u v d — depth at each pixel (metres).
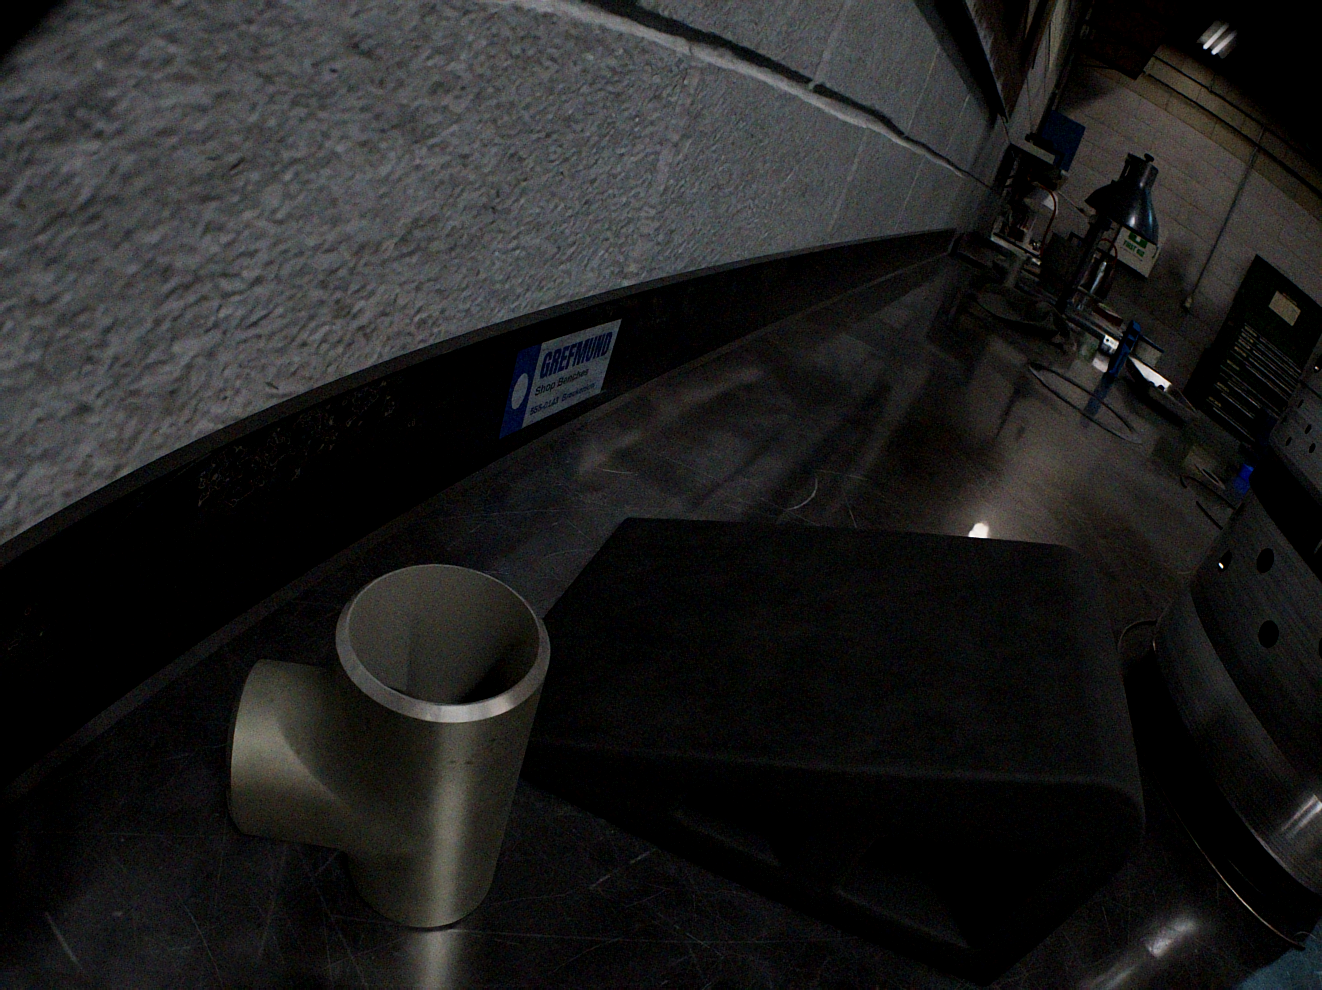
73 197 0.117
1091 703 0.191
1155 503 0.664
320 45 0.148
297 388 0.230
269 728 0.147
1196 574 0.344
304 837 0.155
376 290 0.235
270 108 0.150
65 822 0.174
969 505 0.481
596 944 0.202
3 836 0.162
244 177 0.159
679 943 0.208
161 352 0.171
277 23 0.131
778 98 0.402
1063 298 1.502
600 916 0.209
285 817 0.149
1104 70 3.550
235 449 0.204
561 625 0.278
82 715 0.192
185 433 0.196
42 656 0.168
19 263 0.115
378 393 0.251
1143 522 0.601
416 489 0.308
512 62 0.212
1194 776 0.305
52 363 0.140
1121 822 0.170
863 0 0.405
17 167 0.099
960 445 0.563
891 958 0.219
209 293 0.174
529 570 0.310
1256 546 0.281
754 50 0.339
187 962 0.161
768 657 0.240
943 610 0.243
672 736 0.217
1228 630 0.291
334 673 0.145
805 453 0.460
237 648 0.240
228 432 0.204
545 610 0.295
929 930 0.212
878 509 0.433
